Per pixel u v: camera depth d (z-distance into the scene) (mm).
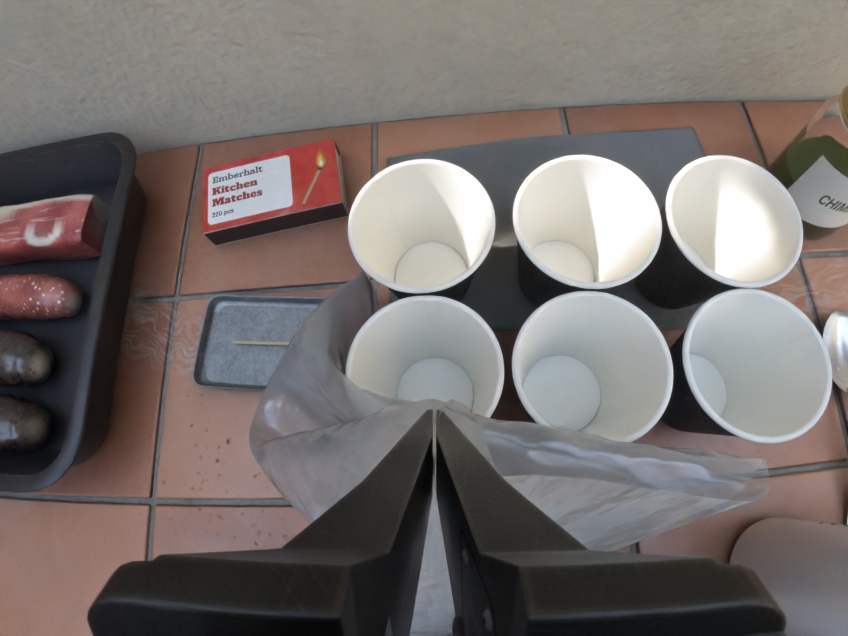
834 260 324
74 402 280
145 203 381
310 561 50
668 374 222
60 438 330
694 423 250
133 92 353
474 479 87
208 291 360
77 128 383
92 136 355
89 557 300
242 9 294
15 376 311
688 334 227
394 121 399
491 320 330
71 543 304
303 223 367
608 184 266
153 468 319
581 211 296
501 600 55
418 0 297
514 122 387
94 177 385
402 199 287
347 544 69
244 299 349
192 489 311
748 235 276
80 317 362
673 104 381
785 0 288
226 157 402
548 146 364
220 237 362
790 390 238
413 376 317
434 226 319
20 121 366
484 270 342
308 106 385
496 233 351
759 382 265
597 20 314
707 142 366
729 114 374
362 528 73
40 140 391
